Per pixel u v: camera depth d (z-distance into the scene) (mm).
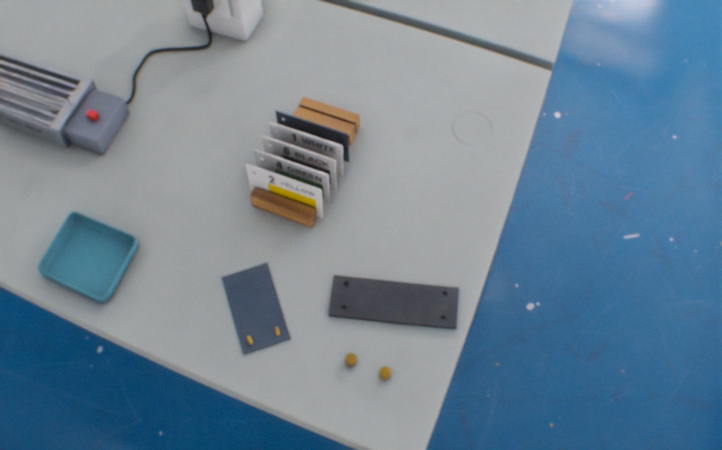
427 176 1131
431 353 997
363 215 1100
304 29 1281
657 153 2182
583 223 2069
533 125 1175
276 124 1089
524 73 1227
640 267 1999
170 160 1153
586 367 1866
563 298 1960
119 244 1080
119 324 1022
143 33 1288
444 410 1823
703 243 2031
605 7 2482
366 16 1294
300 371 987
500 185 1121
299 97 1208
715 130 2224
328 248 1075
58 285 1052
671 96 2289
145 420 1817
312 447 1784
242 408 1833
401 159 1146
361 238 1082
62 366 1886
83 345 1915
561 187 2127
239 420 1818
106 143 1157
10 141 1181
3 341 1920
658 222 2066
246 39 1264
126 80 1236
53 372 1878
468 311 1025
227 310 1031
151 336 1013
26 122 1151
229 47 1265
